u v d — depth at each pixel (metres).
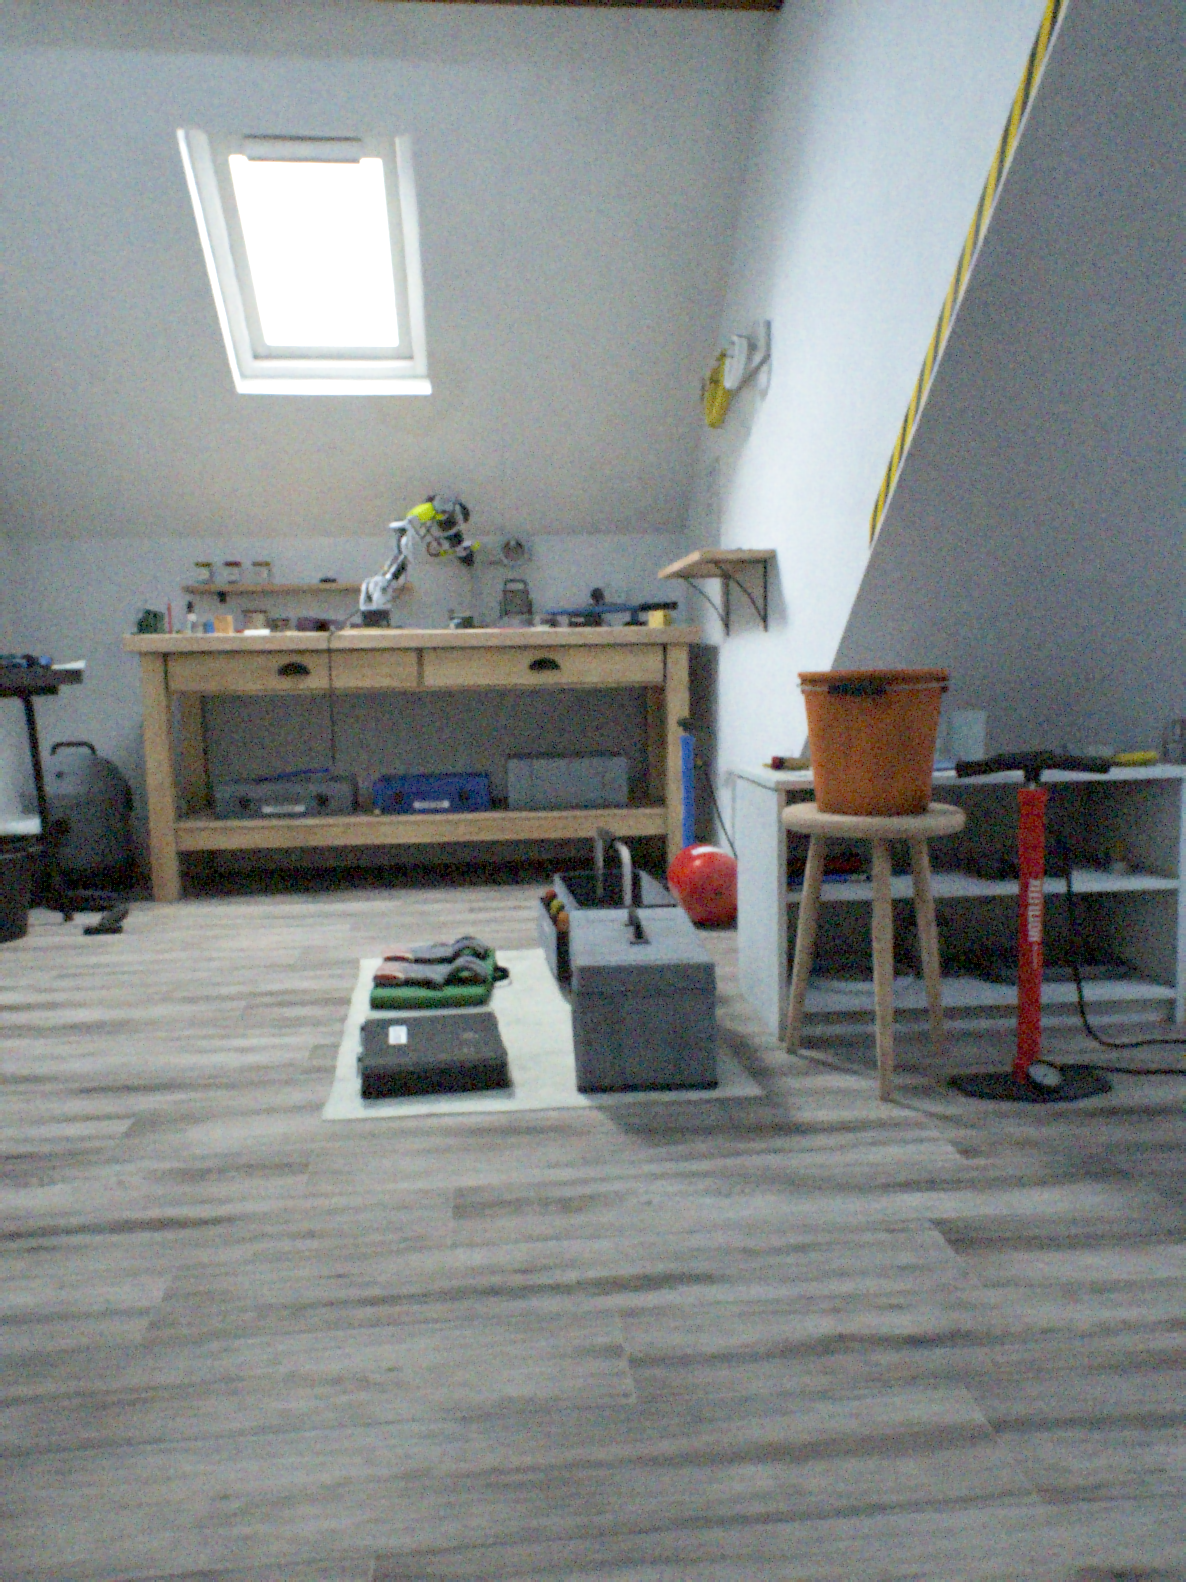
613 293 3.576
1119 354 1.998
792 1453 1.099
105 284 3.446
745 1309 1.339
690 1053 2.011
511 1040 2.310
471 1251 1.483
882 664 2.635
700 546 4.114
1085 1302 1.346
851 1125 1.858
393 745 4.398
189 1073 2.168
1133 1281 1.390
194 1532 1.020
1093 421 2.111
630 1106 1.954
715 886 3.212
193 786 4.247
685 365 3.804
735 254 3.459
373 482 4.108
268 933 3.315
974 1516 1.019
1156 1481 1.060
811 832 1.987
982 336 1.947
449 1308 1.354
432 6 2.914
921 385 2.057
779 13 2.925
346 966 2.923
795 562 2.894
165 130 3.109
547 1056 2.211
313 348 3.782
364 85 3.050
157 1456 1.118
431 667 3.824
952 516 2.276
